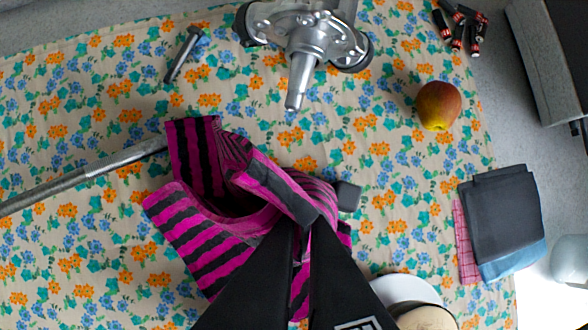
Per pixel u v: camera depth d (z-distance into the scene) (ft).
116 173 1.448
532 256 1.627
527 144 1.774
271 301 0.471
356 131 1.626
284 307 0.467
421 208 1.624
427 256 1.598
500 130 1.754
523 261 1.603
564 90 1.572
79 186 1.415
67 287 1.348
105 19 1.527
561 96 1.600
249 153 0.602
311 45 1.237
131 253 1.413
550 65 1.628
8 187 1.359
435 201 1.639
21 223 1.349
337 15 1.179
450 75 1.745
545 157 1.785
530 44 1.729
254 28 1.405
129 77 1.508
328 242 0.573
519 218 1.641
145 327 1.379
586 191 1.814
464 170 1.684
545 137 1.803
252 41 1.446
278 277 0.507
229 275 1.396
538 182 1.755
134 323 1.374
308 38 1.239
